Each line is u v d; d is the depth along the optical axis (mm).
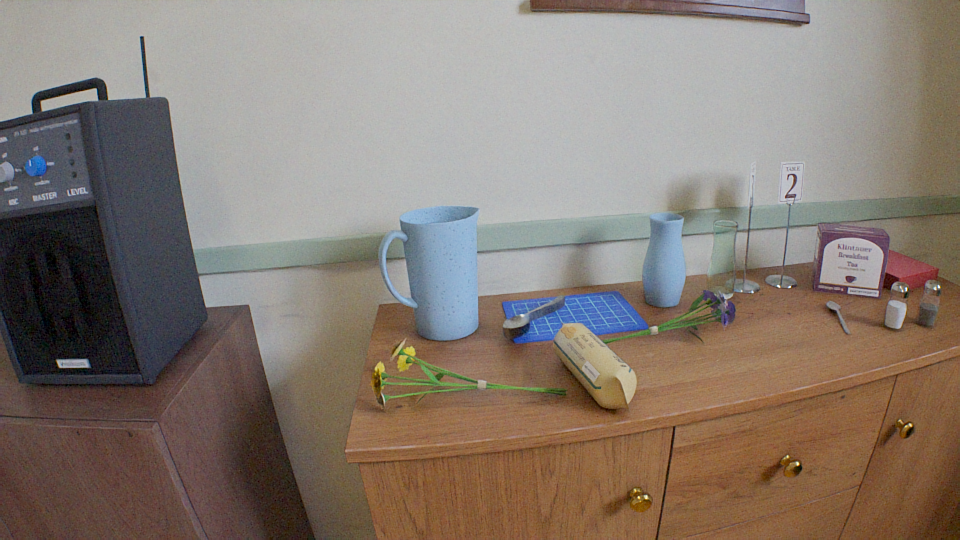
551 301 970
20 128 565
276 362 1098
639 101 1016
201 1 861
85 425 597
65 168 592
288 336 1083
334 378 1124
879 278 900
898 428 743
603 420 644
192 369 760
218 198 979
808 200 1125
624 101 1013
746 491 726
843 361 710
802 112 1059
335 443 1175
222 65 904
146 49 872
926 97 1081
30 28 812
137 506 640
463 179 1026
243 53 903
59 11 815
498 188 1039
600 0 924
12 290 633
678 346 814
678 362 766
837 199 1134
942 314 809
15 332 645
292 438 1160
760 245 1144
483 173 1027
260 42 902
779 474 726
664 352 800
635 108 1020
